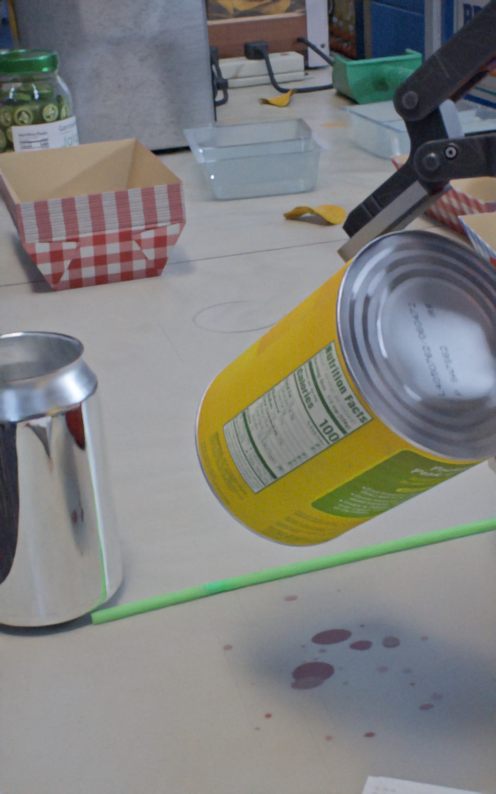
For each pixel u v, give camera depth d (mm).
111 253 960
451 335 385
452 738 454
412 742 454
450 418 373
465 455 371
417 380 372
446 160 377
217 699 484
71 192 1095
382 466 380
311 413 383
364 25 4447
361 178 1242
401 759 446
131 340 860
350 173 1264
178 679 498
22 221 924
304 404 385
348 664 499
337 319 366
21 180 1085
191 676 499
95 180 1100
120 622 538
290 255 1019
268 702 480
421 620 524
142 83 1354
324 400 376
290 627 525
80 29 1319
